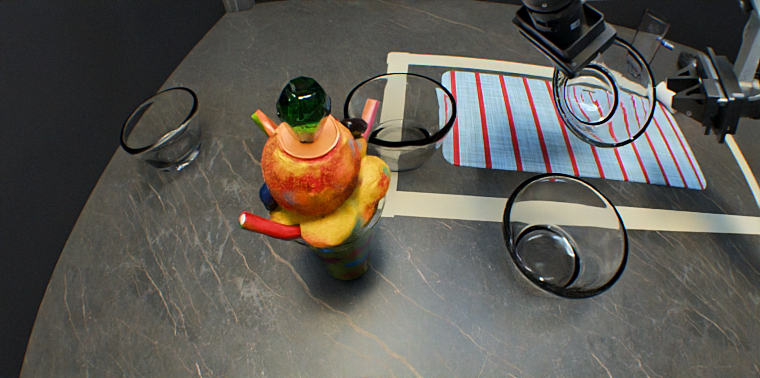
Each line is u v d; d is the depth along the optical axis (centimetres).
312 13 75.5
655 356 28.8
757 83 21.6
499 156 46.1
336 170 21.5
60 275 37.2
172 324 34.0
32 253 33.3
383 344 32.8
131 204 44.4
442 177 44.6
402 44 64.2
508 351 31.5
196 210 43.2
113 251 39.6
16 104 28.6
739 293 30.8
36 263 34.0
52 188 37.4
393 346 32.7
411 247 39.0
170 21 60.4
